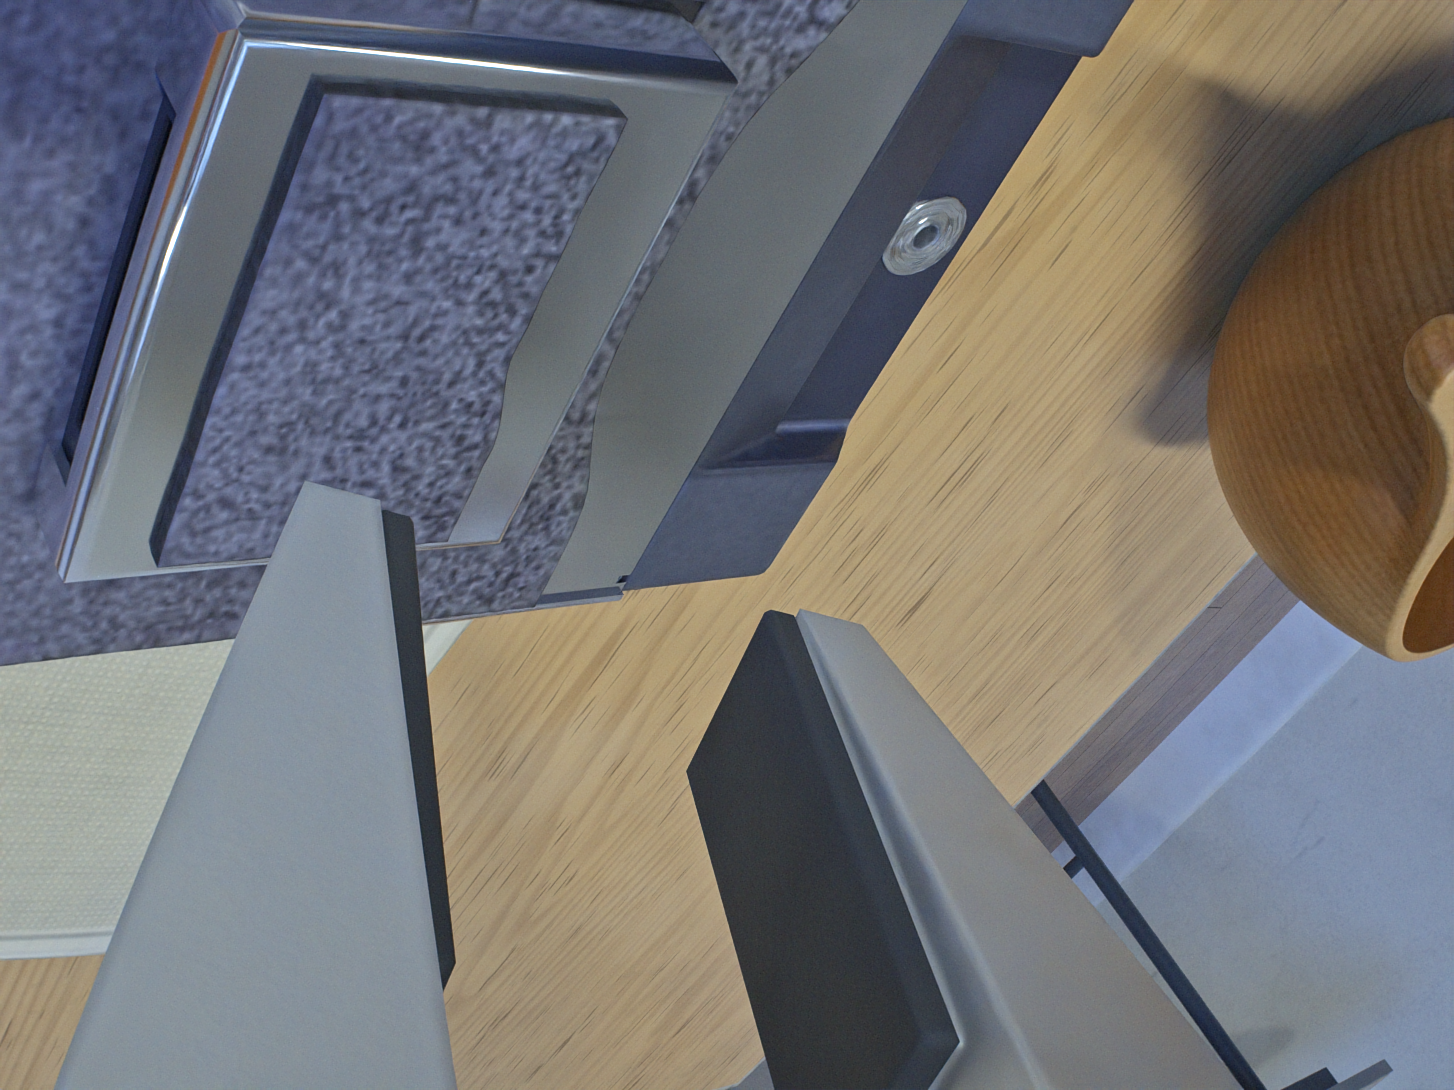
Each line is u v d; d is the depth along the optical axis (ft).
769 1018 0.285
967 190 0.655
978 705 1.261
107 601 0.530
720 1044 1.547
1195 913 9.657
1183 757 9.684
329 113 0.392
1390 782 8.922
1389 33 0.878
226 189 0.398
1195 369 1.047
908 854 0.271
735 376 0.626
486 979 1.172
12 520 0.482
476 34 0.411
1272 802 9.371
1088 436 1.038
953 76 0.575
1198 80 0.822
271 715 0.229
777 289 0.600
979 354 0.905
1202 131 0.857
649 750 1.043
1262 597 8.878
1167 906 9.776
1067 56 0.624
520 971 1.191
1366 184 0.891
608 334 0.565
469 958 1.132
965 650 1.176
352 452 0.484
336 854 0.209
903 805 0.277
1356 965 9.004
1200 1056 0.245
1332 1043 9.072
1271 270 0.921
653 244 0.497
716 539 0.701
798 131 0.545
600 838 1.098
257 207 0.408
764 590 0.972
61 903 0.824
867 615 1.061
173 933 0.185
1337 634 9.095
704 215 0.552
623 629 0.924
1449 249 0.842
